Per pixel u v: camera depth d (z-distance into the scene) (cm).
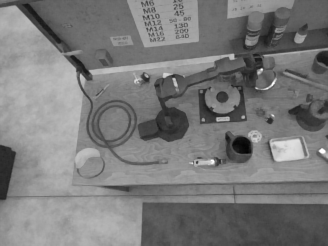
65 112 263.9
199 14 111.2
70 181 234.9
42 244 219.1
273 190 197.8
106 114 153.4
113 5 106.3
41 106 273.0
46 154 250.4
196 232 197.6
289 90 135.8
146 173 135.3
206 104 131.9
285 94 135.5
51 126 261.1
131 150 141.7
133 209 214.2
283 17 102.4
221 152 131.2
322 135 124.3
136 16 112.2
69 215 223.5
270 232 187.6
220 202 202.4
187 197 208.9
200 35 124.5
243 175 125.0
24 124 268.9
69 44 131.4
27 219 230.1
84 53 138.9
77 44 131.4
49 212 228.2
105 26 118.5
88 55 140.7
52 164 245.1
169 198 211.5
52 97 274.4
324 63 136.2
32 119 269.2
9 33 325.5
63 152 247.4
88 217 219.5
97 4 105.8
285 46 119.9
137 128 145.8
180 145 137.0
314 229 182.8
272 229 188.0
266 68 99.3
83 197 226.9
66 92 273.0
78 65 140.2
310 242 180.5
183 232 199.5
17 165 252.6
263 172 123.7
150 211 210.3
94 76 165.5
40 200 234.2
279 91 136.7
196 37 125.9
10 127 271.2
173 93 99.7
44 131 260.6
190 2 104.7
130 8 107.8
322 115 113.7
